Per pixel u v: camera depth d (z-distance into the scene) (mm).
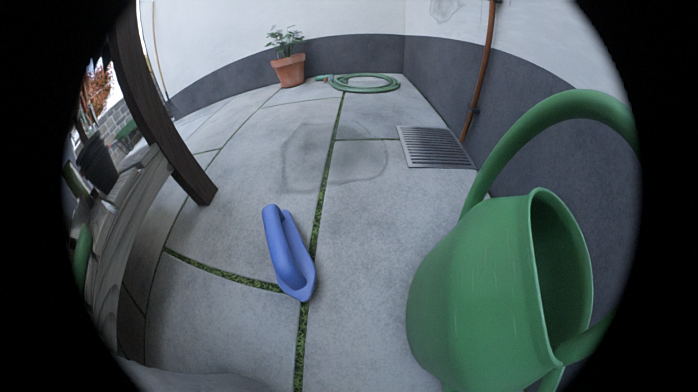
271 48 890
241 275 245
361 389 128
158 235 287
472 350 59
